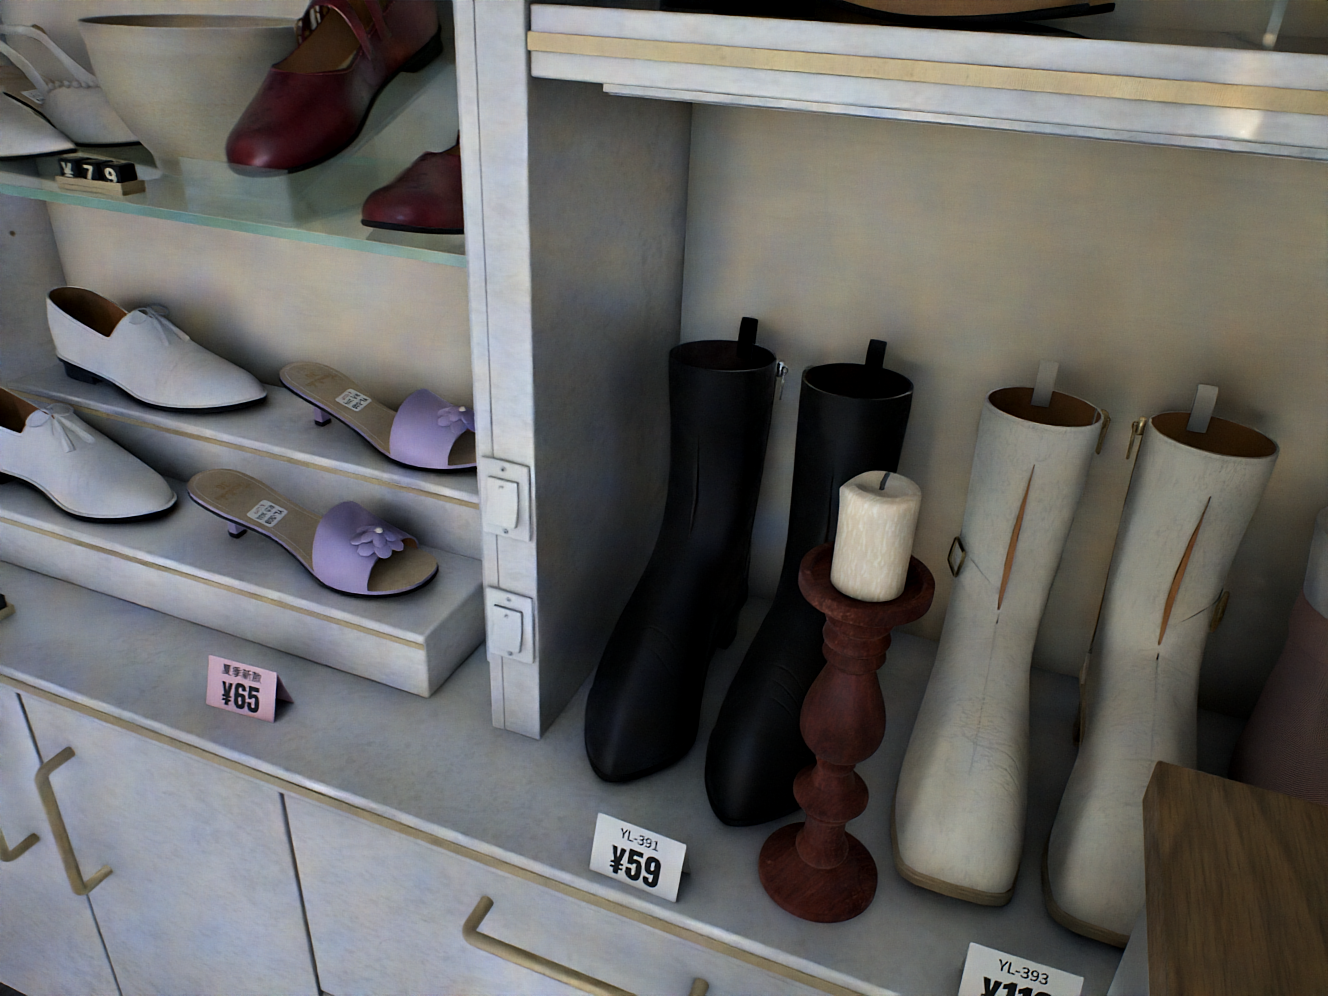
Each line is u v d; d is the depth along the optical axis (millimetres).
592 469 716
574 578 728
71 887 855
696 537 750
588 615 772
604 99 607
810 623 695
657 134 695
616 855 623
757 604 905
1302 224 633
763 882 624
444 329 920
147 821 826
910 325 755
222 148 729
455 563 832
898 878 636
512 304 580
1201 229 655
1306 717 645
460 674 798
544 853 641
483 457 634
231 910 837
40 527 865
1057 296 707
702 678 740
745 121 736
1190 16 608
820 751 563
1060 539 665
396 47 717
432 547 854
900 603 514
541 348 600
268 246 956
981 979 552
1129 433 729
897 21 478
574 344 643
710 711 771
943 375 762
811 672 681
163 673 783
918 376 770
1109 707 638
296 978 846
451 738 732
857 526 497
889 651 850
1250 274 656
